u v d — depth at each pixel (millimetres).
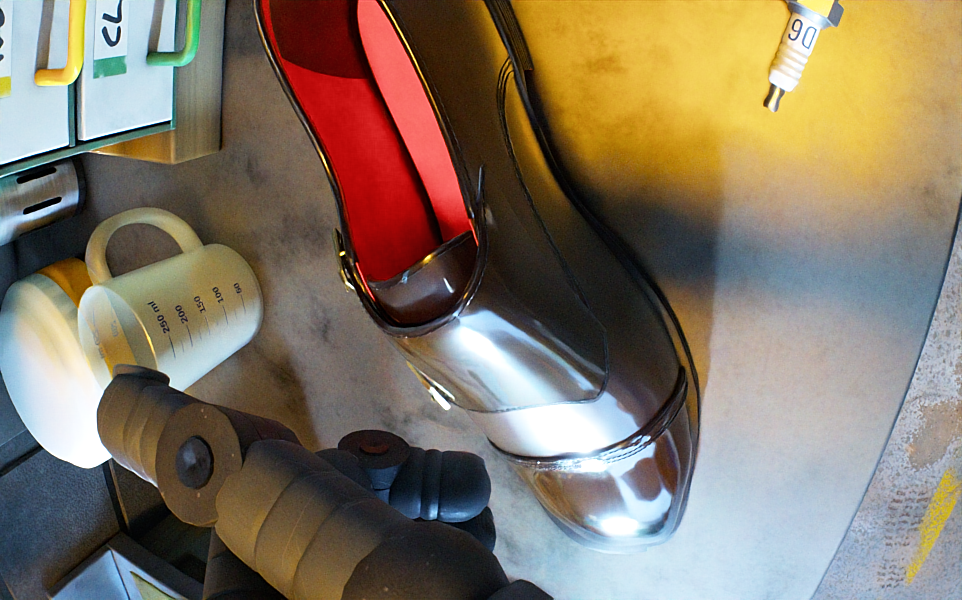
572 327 224
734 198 259
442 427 354
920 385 1050
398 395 358
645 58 253
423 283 198
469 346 208
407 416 361
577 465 272
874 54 215
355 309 349
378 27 258
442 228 292
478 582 59
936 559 1133
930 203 225
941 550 1122
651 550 332
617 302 249
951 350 1005
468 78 209
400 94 267
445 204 285
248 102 331
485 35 225
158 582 632
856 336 256
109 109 255
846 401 267
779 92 225
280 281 363
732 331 278
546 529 352
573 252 237
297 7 226
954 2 192
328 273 348
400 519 67
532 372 223
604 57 259
